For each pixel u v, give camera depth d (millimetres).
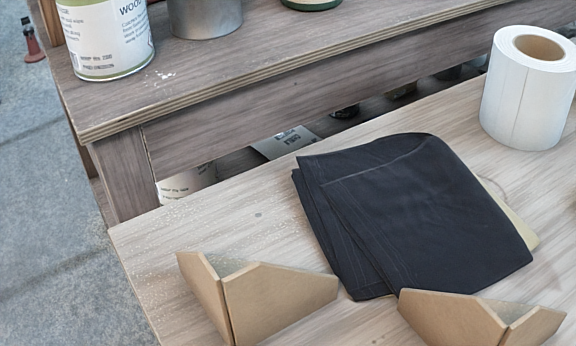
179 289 433
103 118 568
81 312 1291
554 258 434
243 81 628
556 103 501
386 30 699
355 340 391
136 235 480
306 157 524
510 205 485
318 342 391
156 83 615
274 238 471
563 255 435
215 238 474
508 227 438
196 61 648
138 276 444
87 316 1282
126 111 576
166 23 735
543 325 332
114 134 590
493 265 424
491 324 299
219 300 343
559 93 493
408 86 1551
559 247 443
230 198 511
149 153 631
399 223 453
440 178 485
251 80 633
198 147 665
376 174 501
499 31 539
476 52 851
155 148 631
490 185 507
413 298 378
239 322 362
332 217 470
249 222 487
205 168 1187
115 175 622
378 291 417
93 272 1389
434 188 481
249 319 367
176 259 457
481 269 422
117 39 594
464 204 459
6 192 1643
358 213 465
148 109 581
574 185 500
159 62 652
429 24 736
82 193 1625
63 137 1850
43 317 1278
